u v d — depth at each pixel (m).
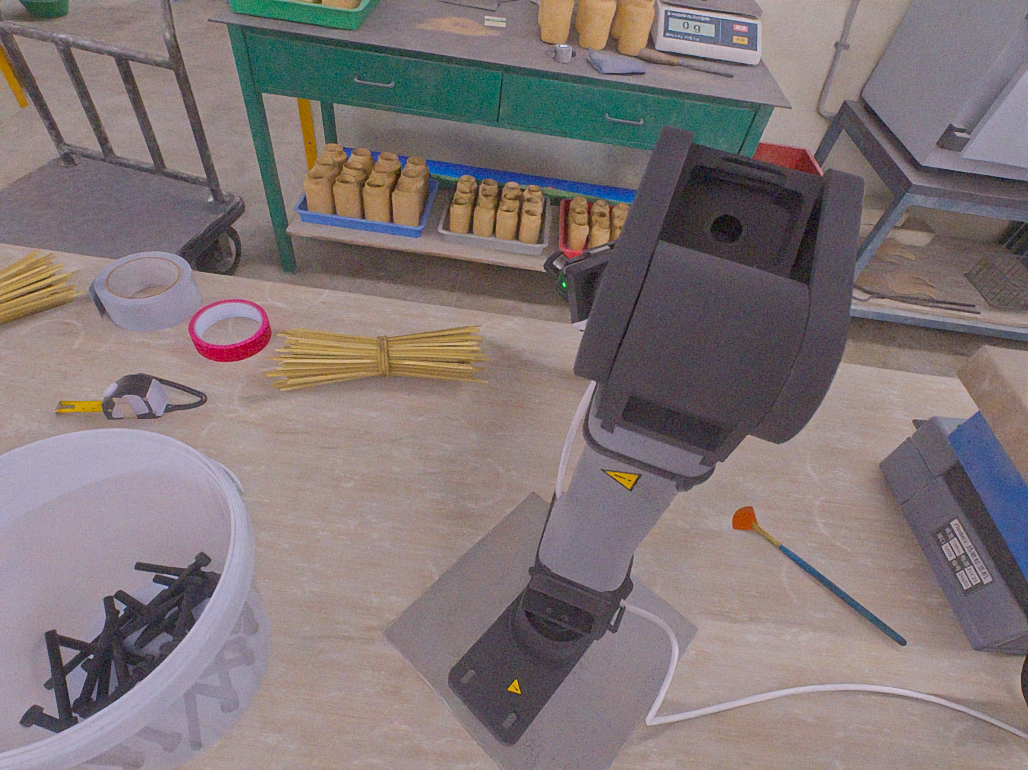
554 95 1.480
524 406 0.696
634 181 2.354
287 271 2.007
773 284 0.201
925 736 0.494
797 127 2.135
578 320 0.607
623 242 0.208
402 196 1.843
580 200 2.038
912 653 0.542
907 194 1.643
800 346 0.191
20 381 0.640
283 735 0.444
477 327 0.782
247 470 0.596
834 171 0.230
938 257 2.232
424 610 0.510
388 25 1.502
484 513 0.592
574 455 0.654
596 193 2.266
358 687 0.472
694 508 0.624
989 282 2.137
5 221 1.579
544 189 2.242
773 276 0.207
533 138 2.258
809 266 0.249
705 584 0.566
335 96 1.534
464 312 0.800
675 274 0.201
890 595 0.580
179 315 0.719
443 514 0.586
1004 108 1.438
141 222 1.643
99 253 1.533
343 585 0.526
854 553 0.608
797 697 0.504
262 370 0.689
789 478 0.666
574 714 0.467
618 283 0.202
